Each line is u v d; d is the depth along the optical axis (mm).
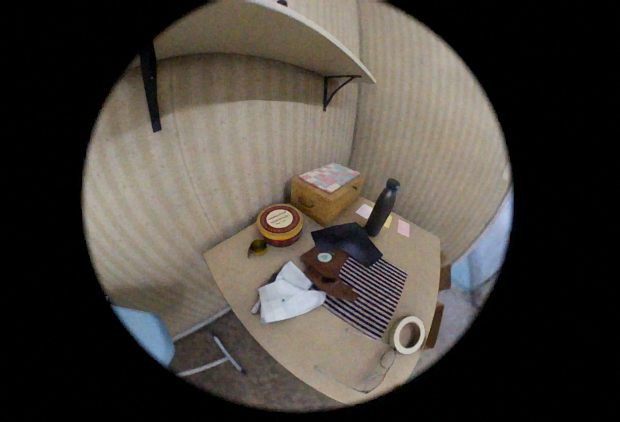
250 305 265
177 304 351
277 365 391
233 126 330
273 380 286
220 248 405
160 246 269
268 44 183
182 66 134
